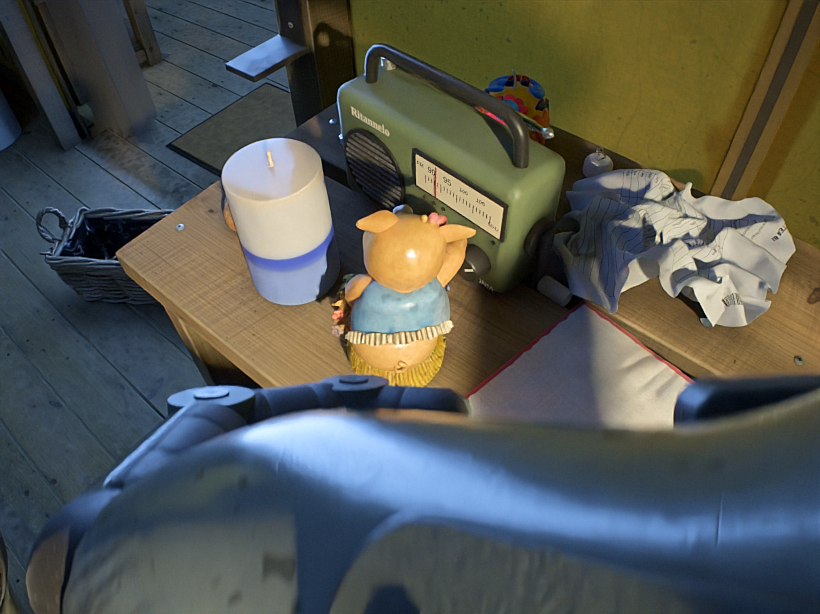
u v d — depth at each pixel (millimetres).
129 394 1344
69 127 1905
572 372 444
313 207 428
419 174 458
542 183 410
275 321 481
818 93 500
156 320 1476
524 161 406
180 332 628
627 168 591
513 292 494
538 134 535
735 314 444
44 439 1273
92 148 1943
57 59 1977
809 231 590
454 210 452
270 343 468
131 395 1342
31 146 1974
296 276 465
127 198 1771
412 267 352
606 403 427
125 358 1406
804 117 523
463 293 495
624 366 446
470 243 466
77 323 1476
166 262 525
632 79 623
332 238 475
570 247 504
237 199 408
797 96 515
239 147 1888
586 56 641
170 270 519
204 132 1948
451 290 497
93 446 1263
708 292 428
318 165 424
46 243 1663
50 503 1180
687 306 481
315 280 478
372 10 797
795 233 604
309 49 774
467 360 454
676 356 460
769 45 504
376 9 791
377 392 99
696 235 507
